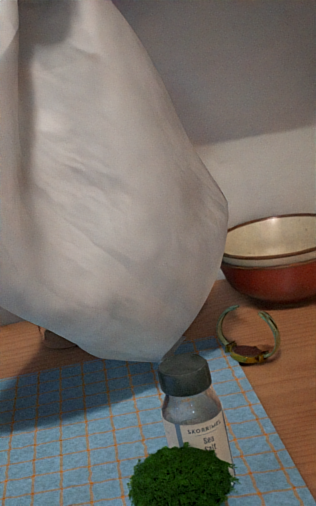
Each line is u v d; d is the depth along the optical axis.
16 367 0.869
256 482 0.550
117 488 0.588
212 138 0.930
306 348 0.735
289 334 0.773
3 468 0.658
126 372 0.776
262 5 0.883
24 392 0.792
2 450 0.689
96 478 0.608
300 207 0.944
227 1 0.885
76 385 0.777
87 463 0.632
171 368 0.534
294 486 0.536
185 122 0.927
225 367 0.731
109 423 0.686
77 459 0.642
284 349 0.745
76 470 0.626
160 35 0.902
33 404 0.761
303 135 0.920
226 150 0.932
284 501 0.523
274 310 0.838
